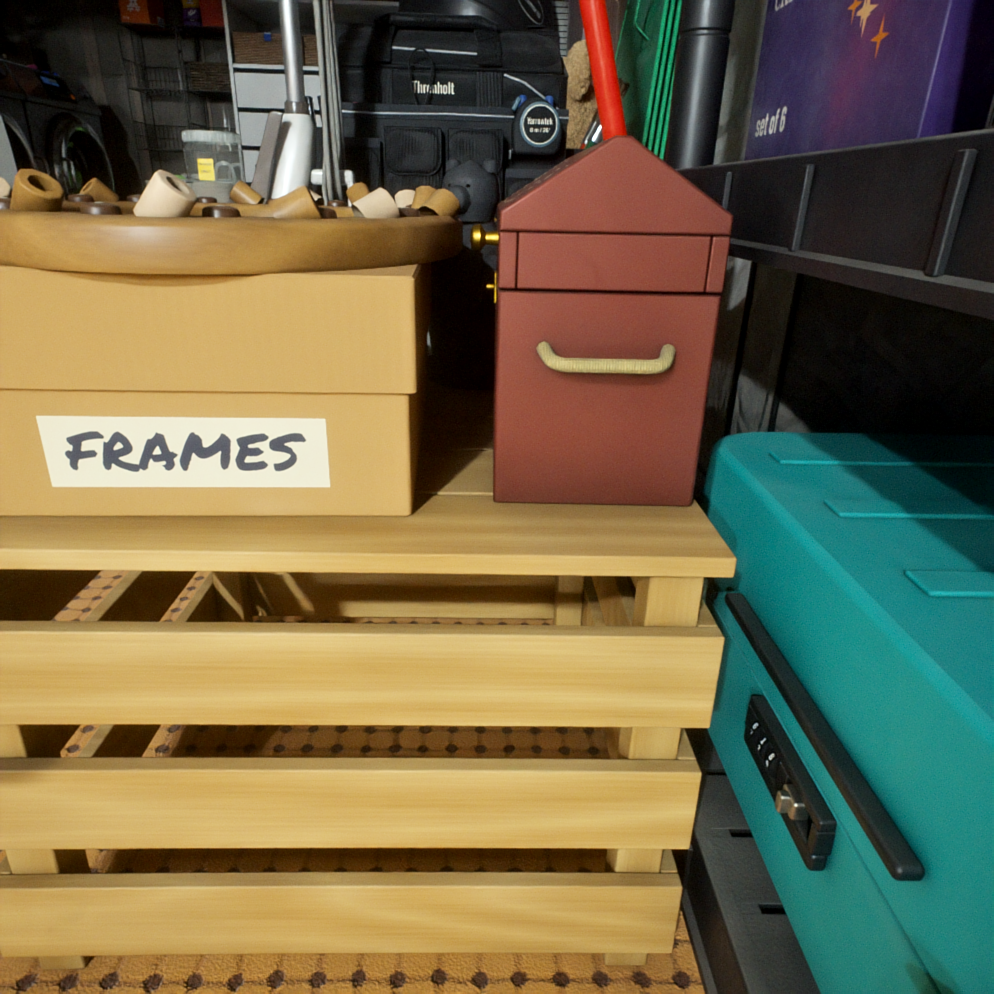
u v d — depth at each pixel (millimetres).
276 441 397
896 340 928
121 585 623
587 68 1874
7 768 427
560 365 389
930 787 297
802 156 356
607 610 684
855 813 324
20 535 387
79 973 507
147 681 402
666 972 515
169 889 464
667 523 419
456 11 2639
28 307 360
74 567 376
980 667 305
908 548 408
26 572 481
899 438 598
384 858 596
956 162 232
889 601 353
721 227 380
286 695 408
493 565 380
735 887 471
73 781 429
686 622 407
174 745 711
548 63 1135
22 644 392
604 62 708
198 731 729
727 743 532
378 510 417
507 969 514
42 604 500
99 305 361
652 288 392
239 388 381
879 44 442
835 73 496
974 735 275
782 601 438
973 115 397
